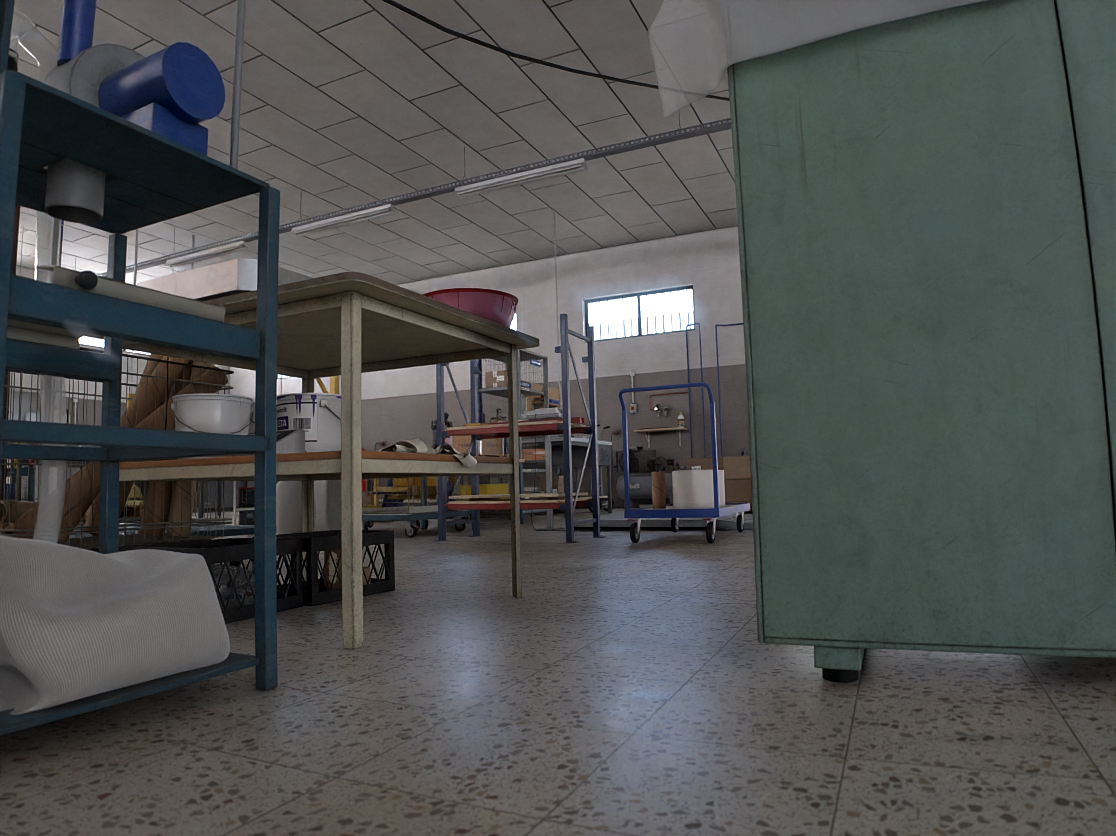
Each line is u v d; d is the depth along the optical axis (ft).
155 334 3.898
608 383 36.935
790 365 4.395
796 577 4.297
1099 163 3.739
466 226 33.866
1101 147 3.738
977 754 3.014
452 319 6.878
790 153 4.475
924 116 4.148
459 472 7.041
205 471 6.373
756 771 2.975
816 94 4.427
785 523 4.346
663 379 35.702
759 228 4.530
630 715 3.784
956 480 3.962
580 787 2.881
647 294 36.735
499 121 24.051
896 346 4.143
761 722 3.592
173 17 17.805
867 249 4.245
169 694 4.293
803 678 4.362
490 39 19.466
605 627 6.170
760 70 4.589
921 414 4.063
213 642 4.179
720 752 3.209
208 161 4.272
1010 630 3.794
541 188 29.712
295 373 9.323
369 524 23.259
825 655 4.194
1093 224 3.738
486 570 10.648
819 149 4.400
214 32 18.545
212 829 2.530
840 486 4.226
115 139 3.920
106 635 3.527
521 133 24.927
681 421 34.733
